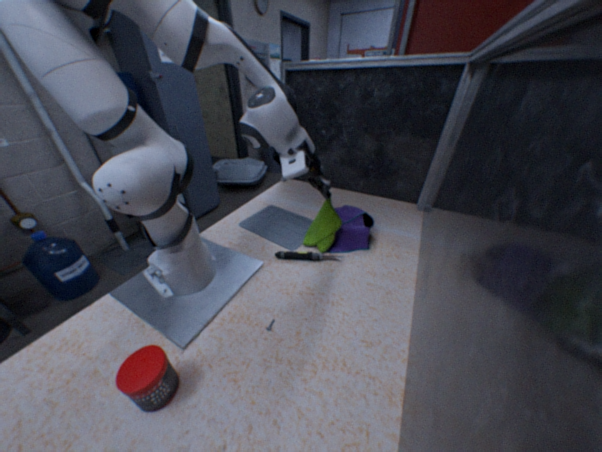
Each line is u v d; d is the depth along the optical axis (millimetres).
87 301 1537
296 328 536
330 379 444
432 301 415
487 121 406
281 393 425
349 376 448
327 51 4939
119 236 1929
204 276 627
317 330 531
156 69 1661
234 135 3340
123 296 609
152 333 530
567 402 112
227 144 3436
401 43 956
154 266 616
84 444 368
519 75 315
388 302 596
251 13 2824
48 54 333
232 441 369
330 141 1115
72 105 367
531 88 263
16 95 1383
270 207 1045
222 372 457
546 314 142
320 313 570
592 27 182
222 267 700
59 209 1696
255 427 384
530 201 197
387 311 573
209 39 436
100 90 372
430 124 883
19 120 1418
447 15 861
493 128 360
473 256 286
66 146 1640
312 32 4209
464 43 875
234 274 674
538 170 198
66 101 365
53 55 335
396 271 691
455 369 243
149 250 1997
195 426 386
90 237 1920
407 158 982
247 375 452
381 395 421
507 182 252
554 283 143
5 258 1517
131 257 1920
